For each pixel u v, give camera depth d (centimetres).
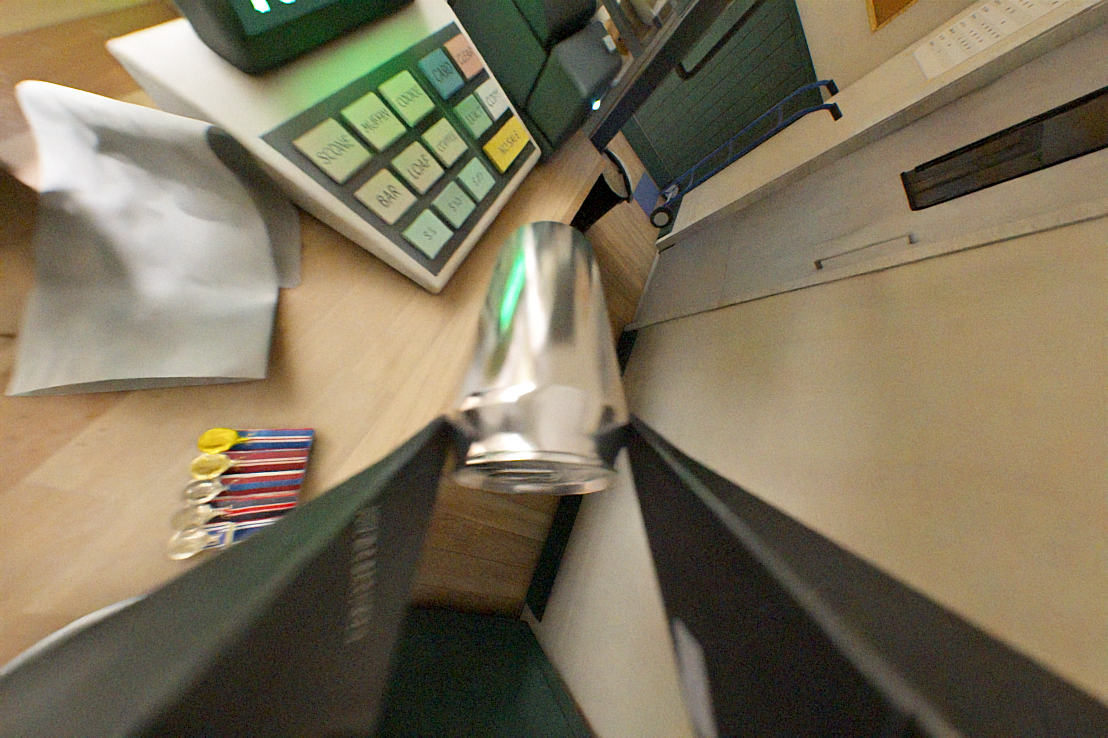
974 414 57.2
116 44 13.4
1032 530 46.1
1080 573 41.6
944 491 54.7
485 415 6.4
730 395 100.7
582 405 6.5
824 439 73.3
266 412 18.6
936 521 53.5
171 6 18.5
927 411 62.4
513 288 9.4
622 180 137.0
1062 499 45.7
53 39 15.5
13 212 14.1
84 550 14.1
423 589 96.1
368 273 23.3
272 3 15.0
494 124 28.9
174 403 16.4
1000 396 56.1
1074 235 60.7
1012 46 93.8
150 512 15.4
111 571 14.4
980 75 99.8
